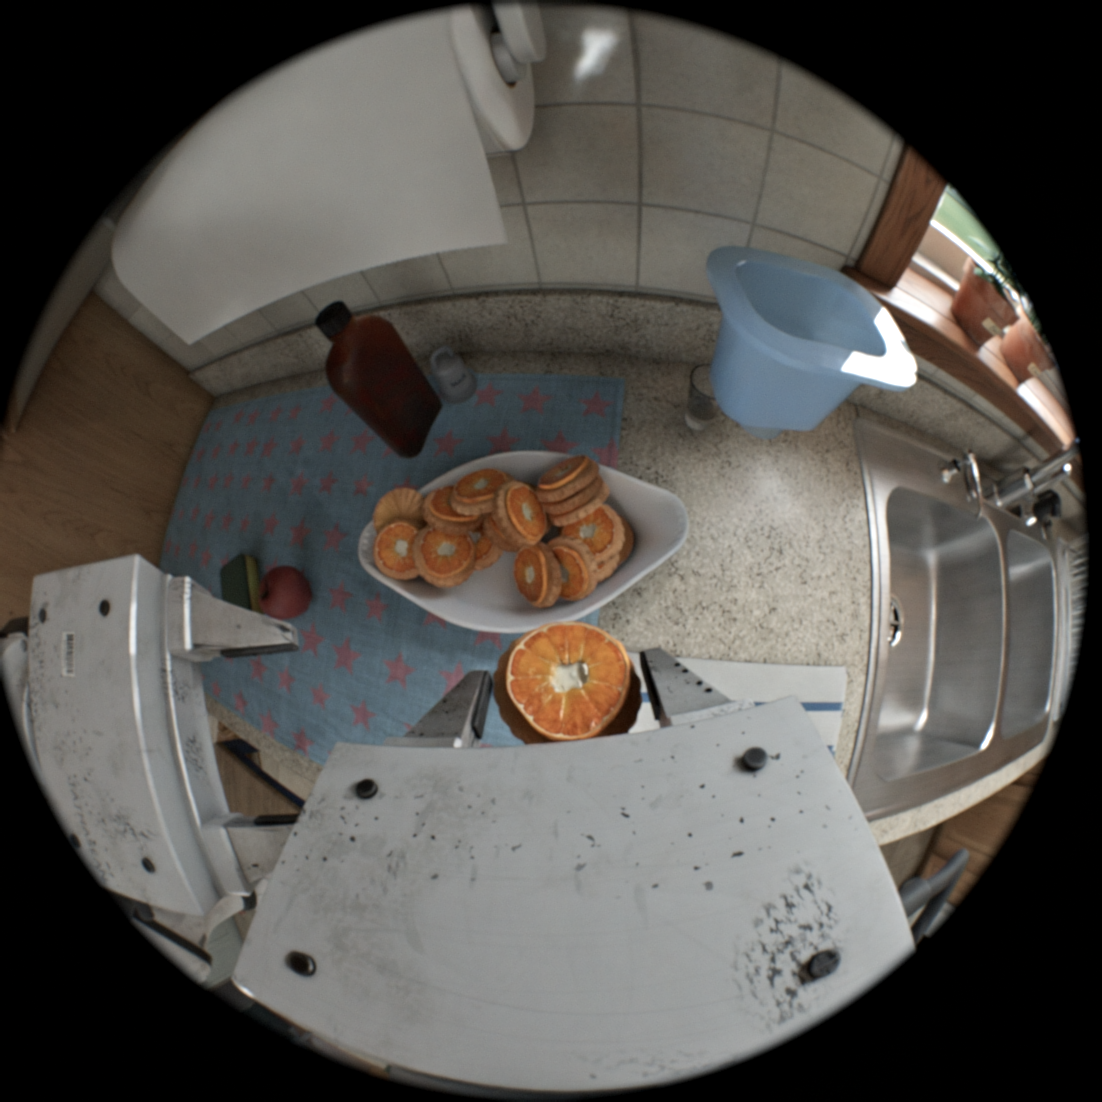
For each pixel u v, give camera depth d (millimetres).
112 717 53
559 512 323
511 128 85
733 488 372
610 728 131
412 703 367
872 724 275
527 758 81
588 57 82
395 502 353
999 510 270
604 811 63
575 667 150
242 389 568
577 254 301
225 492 497
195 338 167
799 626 325
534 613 349
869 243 155
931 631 425
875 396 334
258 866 69
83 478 291
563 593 341
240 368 498
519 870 53
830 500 349
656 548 326
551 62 90
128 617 69
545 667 148
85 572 63
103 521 355
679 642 344
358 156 72
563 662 149
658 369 421
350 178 83
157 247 75
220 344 435
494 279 349
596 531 337
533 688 141
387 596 400
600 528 336
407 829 64
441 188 94
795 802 51
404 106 53
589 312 369
